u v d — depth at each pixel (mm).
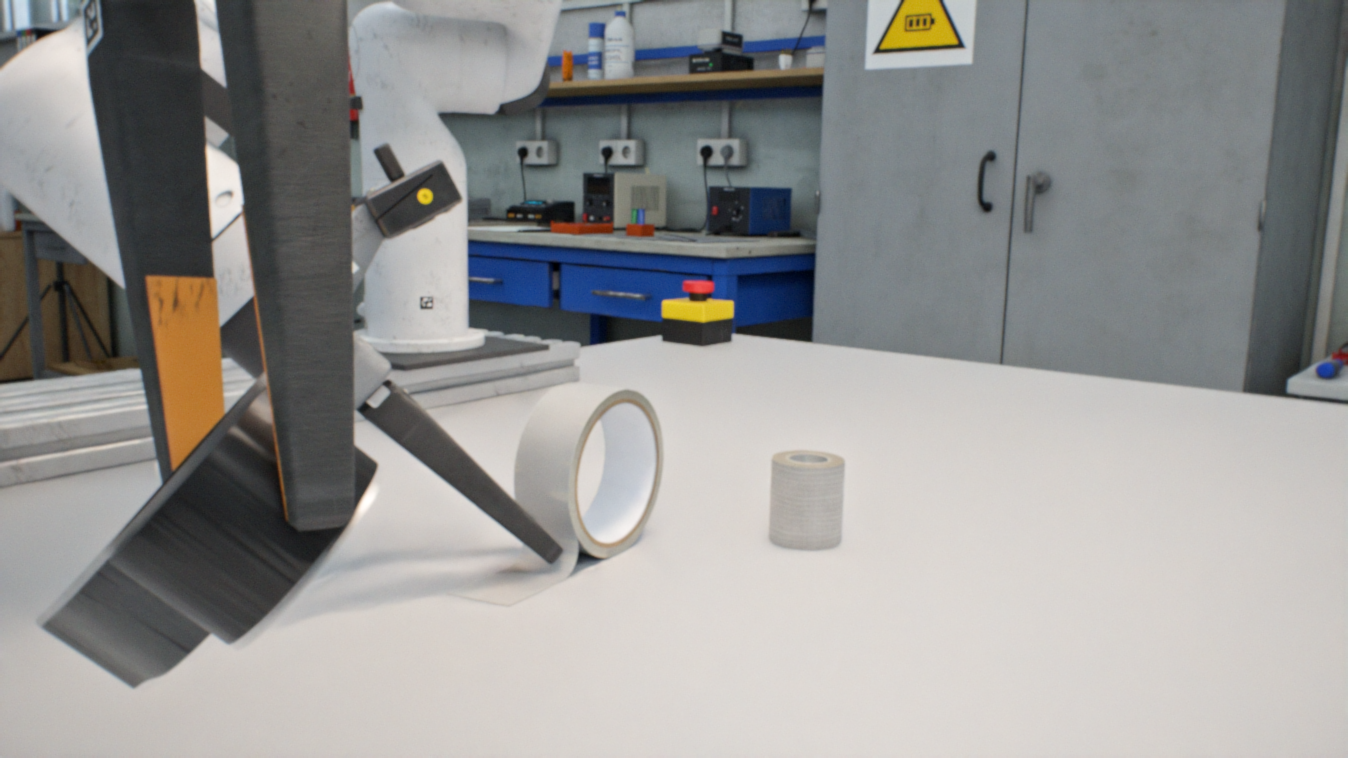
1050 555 629
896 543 644
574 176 3633
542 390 1097
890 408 1047
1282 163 1979
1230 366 1975
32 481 729
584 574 581
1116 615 541
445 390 1004
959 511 712
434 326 1026
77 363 4831
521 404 1024
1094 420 1013
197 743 398
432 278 1018
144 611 226
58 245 4544
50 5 6029
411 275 1011
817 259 2485
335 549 611
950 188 2267
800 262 2647
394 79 976
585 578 575
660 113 3379
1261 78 1892
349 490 191
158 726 410
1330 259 2297
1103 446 908
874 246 2391
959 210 2260
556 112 3651
